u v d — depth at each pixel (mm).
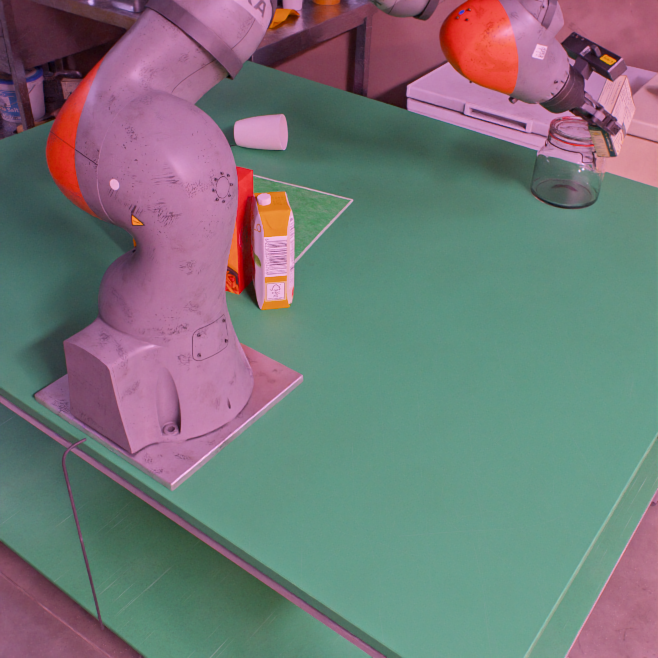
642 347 1346
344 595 952
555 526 1043
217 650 1565
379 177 1798
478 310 1413
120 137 907
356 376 1263
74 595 1650
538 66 1178
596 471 1122
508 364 1299
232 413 1152
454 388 1248
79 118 940
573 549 1015
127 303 1029
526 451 1147
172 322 1039
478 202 1723
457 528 1035
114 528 1786
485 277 1496
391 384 1251
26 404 1189
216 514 1040
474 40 1135
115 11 2627
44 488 1868
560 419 1202
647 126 1885
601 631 1885
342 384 1247
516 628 925
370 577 973
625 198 1760
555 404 1227
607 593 1967
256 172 1796
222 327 1113
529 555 1006
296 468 1107
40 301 1389
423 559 996
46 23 3182
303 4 2760
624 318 1409
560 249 1583
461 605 946
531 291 1465
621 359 1319
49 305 1381
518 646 907
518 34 1131
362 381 1254
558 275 1509
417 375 1270
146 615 1619
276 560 987
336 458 1124
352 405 1210
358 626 921
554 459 1137
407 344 1330
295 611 1638
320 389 1236
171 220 932
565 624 1636
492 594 960
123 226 966
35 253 1507
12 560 1983
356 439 1154
